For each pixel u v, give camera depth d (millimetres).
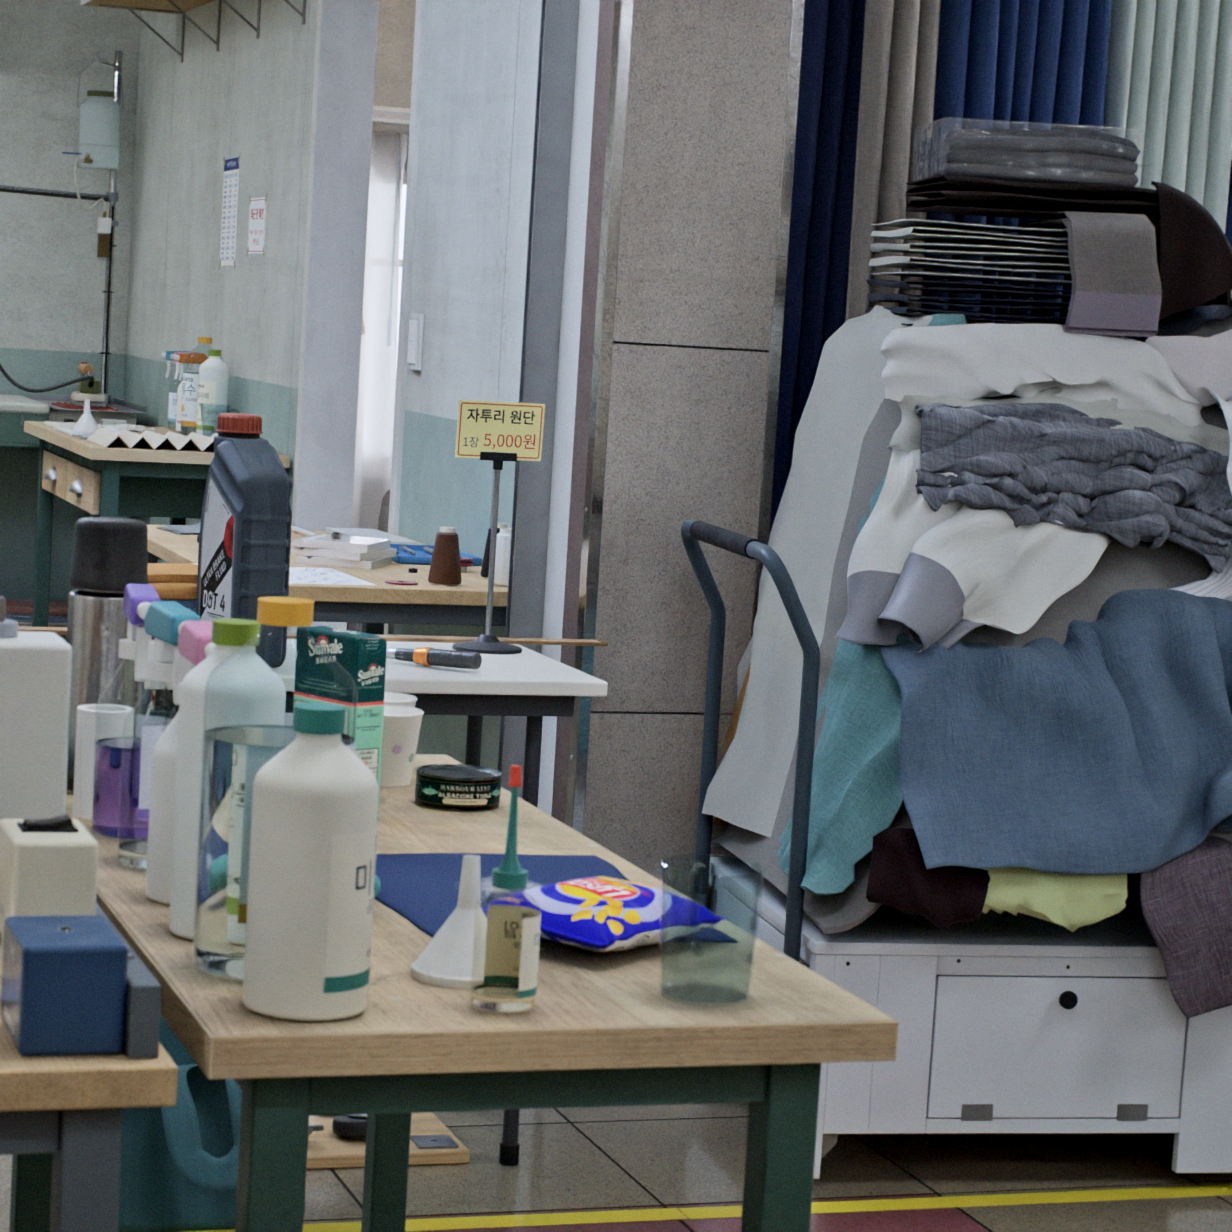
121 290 9862
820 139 5204
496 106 5911
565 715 4407
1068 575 4563
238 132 8257
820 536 4796
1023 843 4371
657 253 4968
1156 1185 4624
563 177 5135
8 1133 1983
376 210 9998
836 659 4639
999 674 4470
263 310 7897
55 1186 2010
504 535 5447
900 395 4599
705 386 5023
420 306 6414
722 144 4983
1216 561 4629
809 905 4493
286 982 2028
